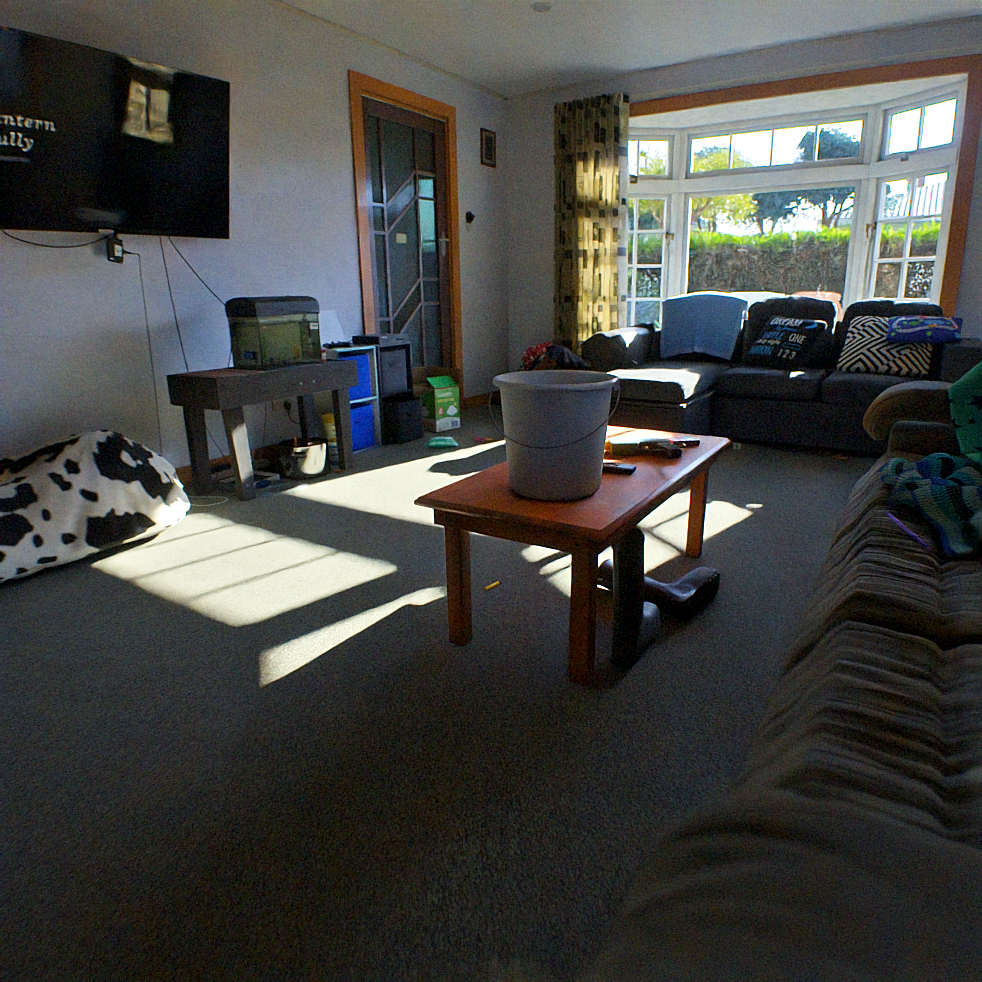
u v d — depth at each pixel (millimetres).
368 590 2049
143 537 2444
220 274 3279
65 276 2672
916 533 1160
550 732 1365
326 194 3767
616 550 1515
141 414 3043
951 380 3181
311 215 3700
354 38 3752
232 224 3291
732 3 3392
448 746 1329
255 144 3326
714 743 1316
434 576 2143
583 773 1244
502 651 1684
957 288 3822
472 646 1711
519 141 5134
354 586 2079
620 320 4902
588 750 1308
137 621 1868
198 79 2810
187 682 1564
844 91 3947
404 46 3974
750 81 4155
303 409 3539
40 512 2173
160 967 873
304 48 3477
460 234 4875
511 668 1606
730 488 3025
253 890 998
